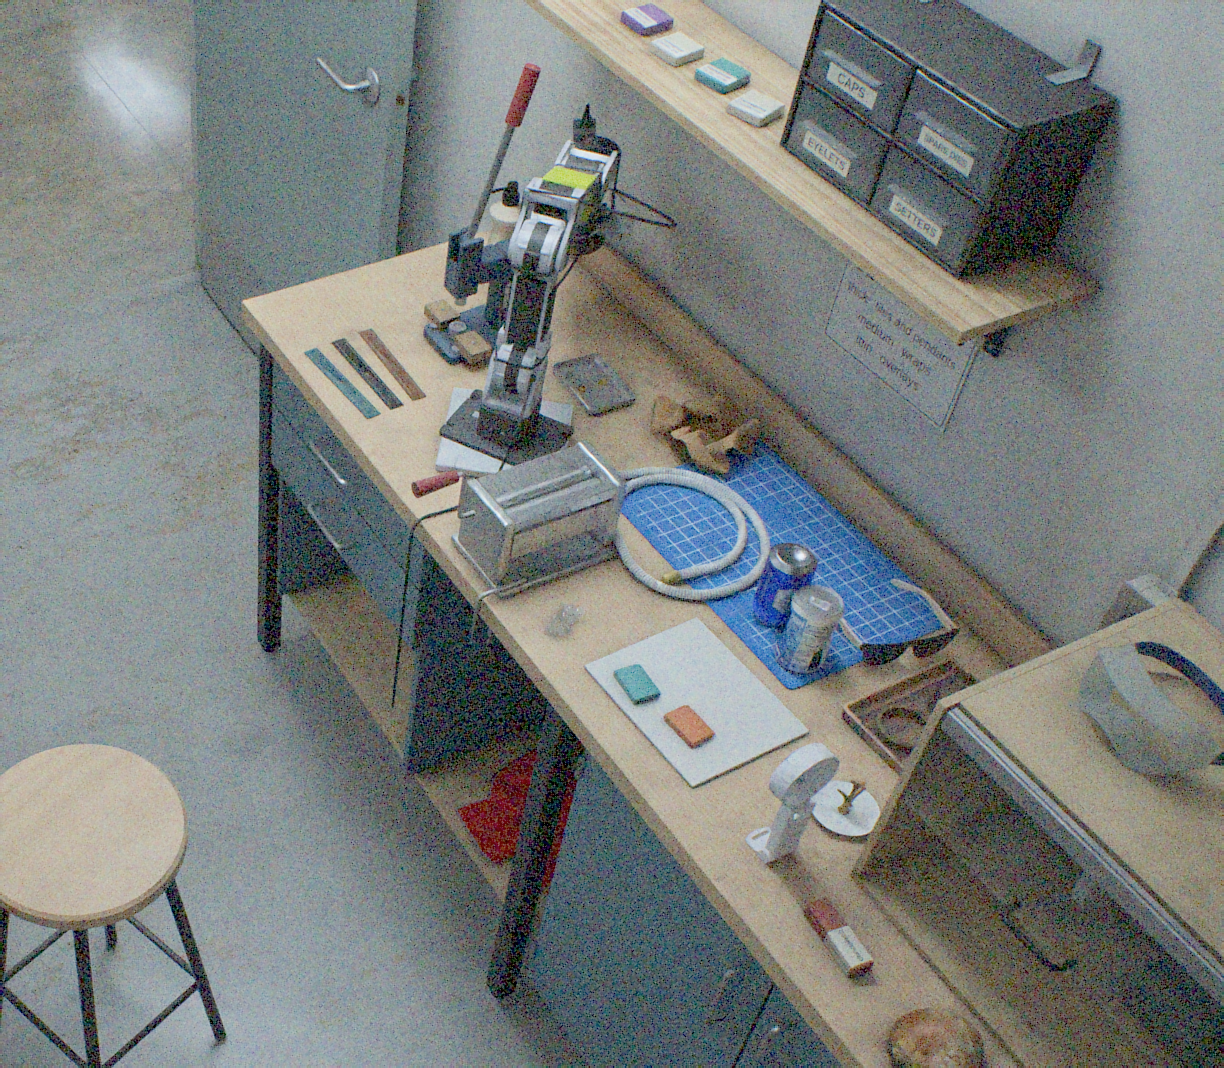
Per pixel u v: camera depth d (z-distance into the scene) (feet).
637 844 7.205
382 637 10.512
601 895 7.706
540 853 8.325
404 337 8.917
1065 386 6.636
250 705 10.956
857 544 7.847
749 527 7.915
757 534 7.858
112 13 17.517
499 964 9.186
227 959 9.615
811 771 6.155
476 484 7.447
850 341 7.672
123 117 16.081
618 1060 8.162
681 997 7.315
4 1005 9.382
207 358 13.513
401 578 8.619
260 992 9.469
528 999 9.472
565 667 7.288
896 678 7.278
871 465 7.834
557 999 8.606
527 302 7.709
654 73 7.365
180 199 15.116
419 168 10.904
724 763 6.902
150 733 10.774
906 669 7.316
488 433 8.194
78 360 13.462
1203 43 5.622
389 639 10.501
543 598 7.579
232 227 13.027
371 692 10.190
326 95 10.734
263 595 10.840
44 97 16.309
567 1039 9.302
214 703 10.962
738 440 8.091
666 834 6.730
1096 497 6.680
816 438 8.039
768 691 7.182
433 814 10.365
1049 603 7.102
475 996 9.478
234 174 12.622
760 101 7.107
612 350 8.869
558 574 7.643
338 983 9.519
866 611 7.543
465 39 9.861
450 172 10.547
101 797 7.764
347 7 10.075
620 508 7.590
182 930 8.315
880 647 7.194
